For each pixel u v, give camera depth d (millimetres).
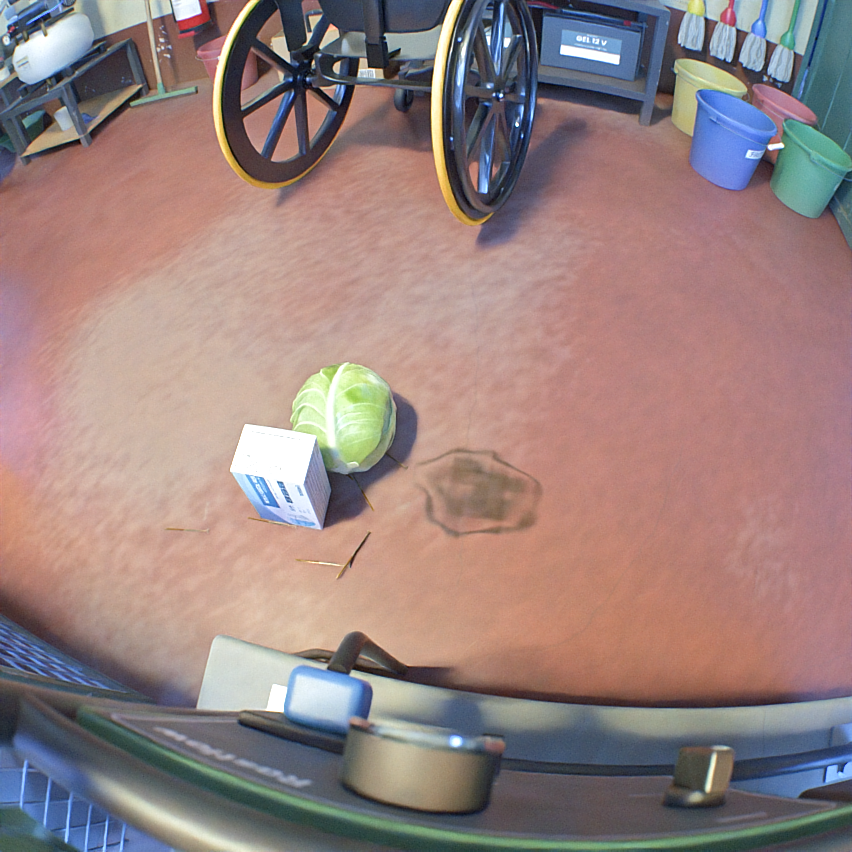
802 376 911
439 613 736
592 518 795
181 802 98
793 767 331
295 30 872
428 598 748
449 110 742
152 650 708
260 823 98
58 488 855
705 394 897
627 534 778
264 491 697
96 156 1578
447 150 792
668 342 958
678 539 767
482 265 1070
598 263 1069
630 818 138
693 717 413
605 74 1371
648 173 1265
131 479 860
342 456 744
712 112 1061
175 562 783
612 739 412
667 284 1038
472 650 707
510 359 947
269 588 761
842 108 1049
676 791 156
